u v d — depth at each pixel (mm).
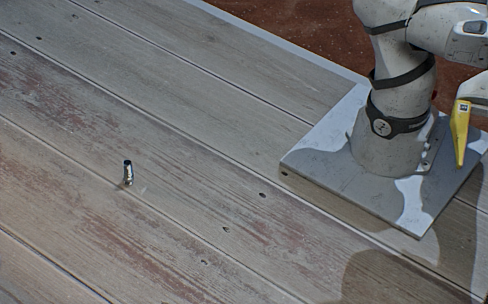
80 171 1490
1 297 1281
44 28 1810
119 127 1584
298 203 1458
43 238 1370
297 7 3180
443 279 1349
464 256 1388
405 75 1355
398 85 1366
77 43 1777
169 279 1319
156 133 1577
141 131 1579
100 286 1303
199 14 1884
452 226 1436
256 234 1399
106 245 1365
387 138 1452
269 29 3062
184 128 1591
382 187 1483
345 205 1460
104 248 1360
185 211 1430
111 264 1336
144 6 1896
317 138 1573
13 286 1297
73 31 1808
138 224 1403
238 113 1633
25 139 1545
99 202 1436
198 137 1574
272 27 3072
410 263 1370
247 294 1305
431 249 1395
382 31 1317
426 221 1427
